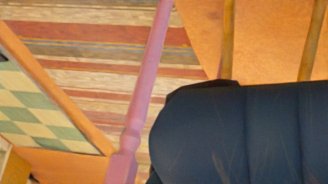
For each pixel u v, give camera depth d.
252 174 0.068
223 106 0.069
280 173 0.067
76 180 3.853
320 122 0.065
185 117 0.070
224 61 1.601
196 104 0.071
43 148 3.390
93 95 2.564
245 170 0.068
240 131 0.068
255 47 1.942
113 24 2.000
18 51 2.351
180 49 2.050
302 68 1.459
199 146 0.069
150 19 1.921
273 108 0.068
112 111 2.677
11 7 2.046
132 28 1.996
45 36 2.180
